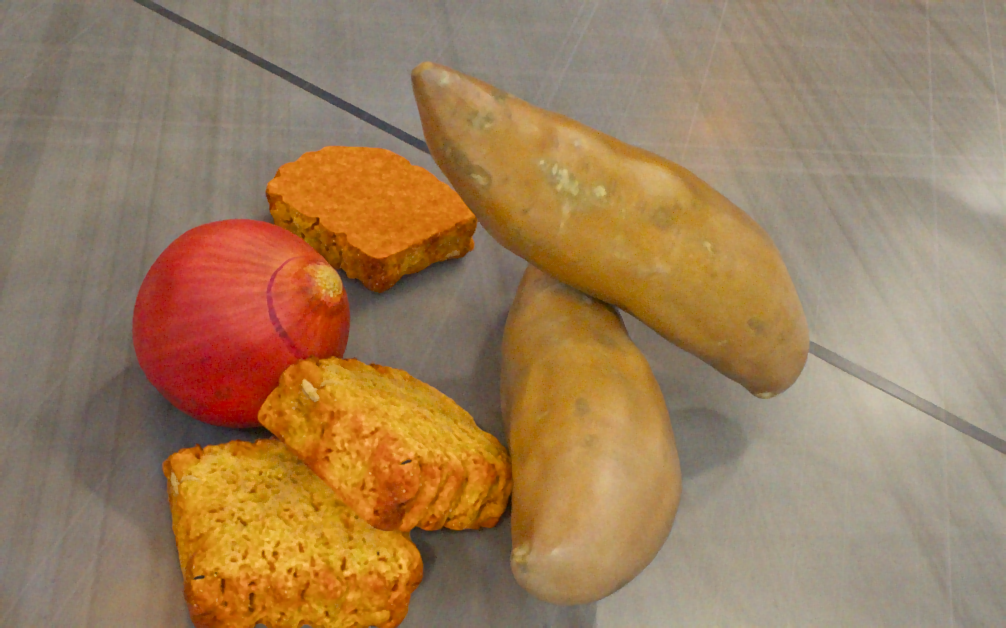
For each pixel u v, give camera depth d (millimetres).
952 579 357
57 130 486
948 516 376
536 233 319
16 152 471
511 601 333
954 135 567
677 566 349
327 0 602
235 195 465
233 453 334
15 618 311
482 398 394
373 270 412
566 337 343
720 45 612
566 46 592
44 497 342
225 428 371
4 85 507
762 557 355
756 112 562
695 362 419
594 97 556
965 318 457
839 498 377
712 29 625
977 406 418
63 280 415
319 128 509
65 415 367
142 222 445
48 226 437
